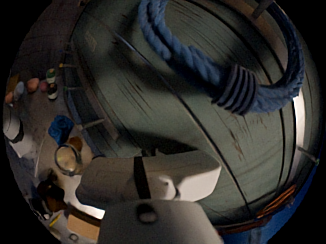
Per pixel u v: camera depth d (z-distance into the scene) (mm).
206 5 61
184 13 84
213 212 237
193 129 151
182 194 78
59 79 352
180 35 105
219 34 82
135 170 88
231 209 193
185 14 84
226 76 54
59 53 446
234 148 131
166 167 111
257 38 53
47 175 116
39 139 148
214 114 130
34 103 151
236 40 75
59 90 341
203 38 95
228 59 94
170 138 175
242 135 119
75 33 203
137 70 153
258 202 127
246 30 57
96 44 169
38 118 171
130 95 178
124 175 95
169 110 156
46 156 157
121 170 101
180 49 55
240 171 137
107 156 345
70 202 135
